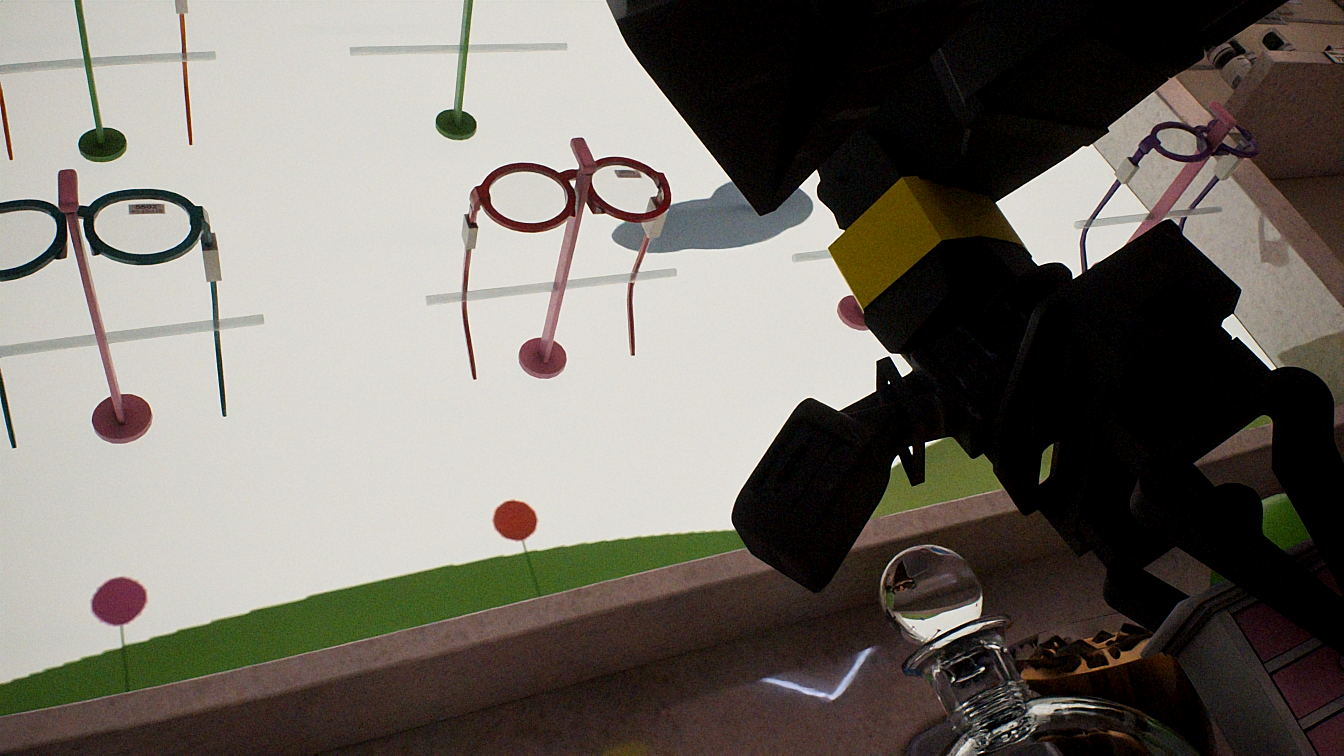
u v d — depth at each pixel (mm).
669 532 591
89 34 745
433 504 569
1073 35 283
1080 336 259
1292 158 1024
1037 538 604
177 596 507
